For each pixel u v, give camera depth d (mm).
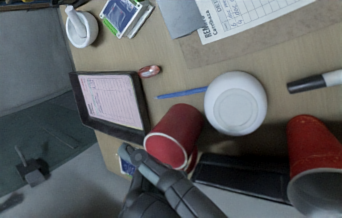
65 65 1932
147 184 96
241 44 182
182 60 262
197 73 238
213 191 120
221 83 174
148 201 71
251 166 124
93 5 441
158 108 295
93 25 397
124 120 360
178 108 242
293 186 57
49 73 1773
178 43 269
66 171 451
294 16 124
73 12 394
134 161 119
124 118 360
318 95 91
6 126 962
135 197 80
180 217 52
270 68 147
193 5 240
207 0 224
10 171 470
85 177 404
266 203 71
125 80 359
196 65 238
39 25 1929
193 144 174
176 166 166
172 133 186
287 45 132
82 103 484
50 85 1721
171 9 255
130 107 346
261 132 140
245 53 176
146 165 108
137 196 81
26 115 1150
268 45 151
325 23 93
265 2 155
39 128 885
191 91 237
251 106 129
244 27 179
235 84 156
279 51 140
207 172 156
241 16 183
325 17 93
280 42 138
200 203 54
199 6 235
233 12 193
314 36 104
